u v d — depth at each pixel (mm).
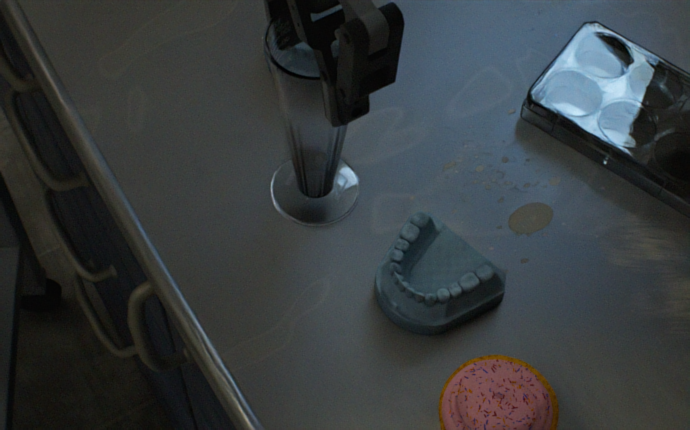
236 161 659
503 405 530
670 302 630
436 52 719
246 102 684
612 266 641
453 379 555
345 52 460
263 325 602
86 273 1068
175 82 688
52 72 683
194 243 626
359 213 646
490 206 657
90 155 651
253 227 635
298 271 622
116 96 679
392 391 587
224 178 652
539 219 654
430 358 599
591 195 667
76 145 685
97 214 986
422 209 652
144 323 744
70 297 1580
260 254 626
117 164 651
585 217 658
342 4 459
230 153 662
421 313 596
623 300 629
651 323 622
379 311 612
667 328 621
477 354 603
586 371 602
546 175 672
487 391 533
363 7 450
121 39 704
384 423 576
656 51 736
